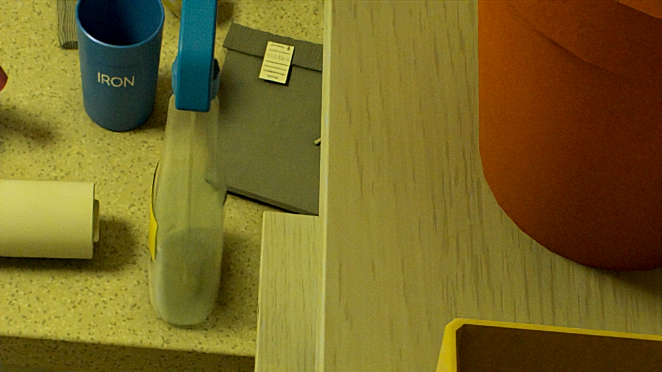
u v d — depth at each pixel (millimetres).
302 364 981
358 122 477
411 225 458
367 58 491
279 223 1037
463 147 476
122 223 1404
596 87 404
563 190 437
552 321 446
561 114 417
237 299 1375
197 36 1183
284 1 1568
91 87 1430
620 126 410
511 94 429
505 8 412
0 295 1350
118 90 1420
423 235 457
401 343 436
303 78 1506
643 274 458
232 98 1487
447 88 488
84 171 1430
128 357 1351
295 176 1437
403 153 472
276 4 1565
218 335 1353
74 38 1500
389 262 450
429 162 471
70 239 1345
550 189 440
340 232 454
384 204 461
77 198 1345
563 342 354
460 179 469
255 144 1454
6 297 1350
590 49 391
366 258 450
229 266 1392
